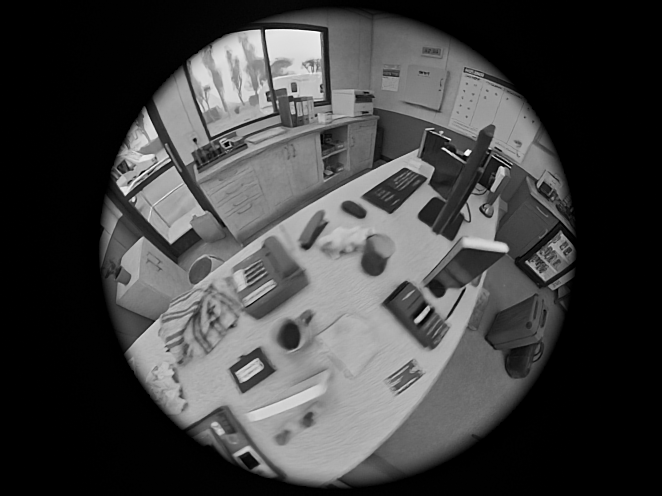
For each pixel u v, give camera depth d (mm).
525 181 1136
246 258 476
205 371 290
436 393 835
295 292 425
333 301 424
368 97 1590
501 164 618
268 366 309
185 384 254
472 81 971
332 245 485
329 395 286
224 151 1112
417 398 266
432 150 826
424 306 361
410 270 471
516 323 731
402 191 680
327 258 503
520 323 690
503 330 830
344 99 1606
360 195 684
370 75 1797
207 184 1045
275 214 1877
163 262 969
